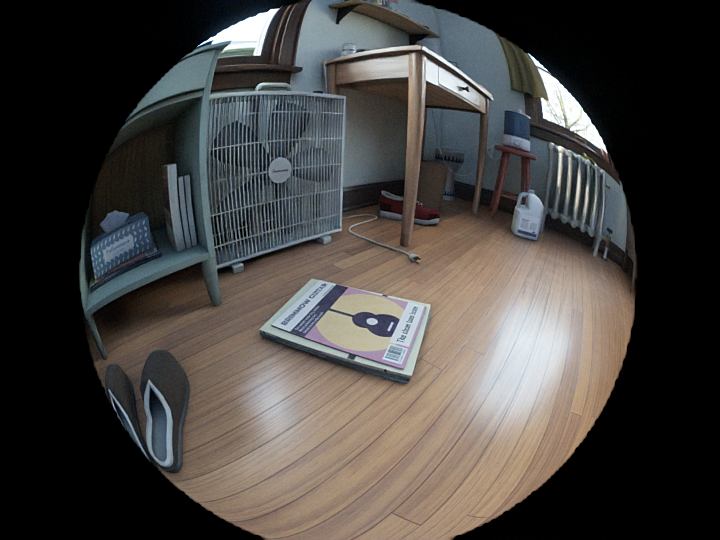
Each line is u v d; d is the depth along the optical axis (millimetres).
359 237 1053
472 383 445
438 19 1210
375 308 606
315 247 953
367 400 418
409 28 1030
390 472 299
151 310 568
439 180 1328
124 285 400
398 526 208
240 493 234
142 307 572
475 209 1470
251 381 432
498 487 239
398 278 783
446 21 1179
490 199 1741
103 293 360
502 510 176
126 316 523
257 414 373
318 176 870
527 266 908
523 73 1029
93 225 446
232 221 762
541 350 508
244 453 303
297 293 651
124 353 408
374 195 1499
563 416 328
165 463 200
